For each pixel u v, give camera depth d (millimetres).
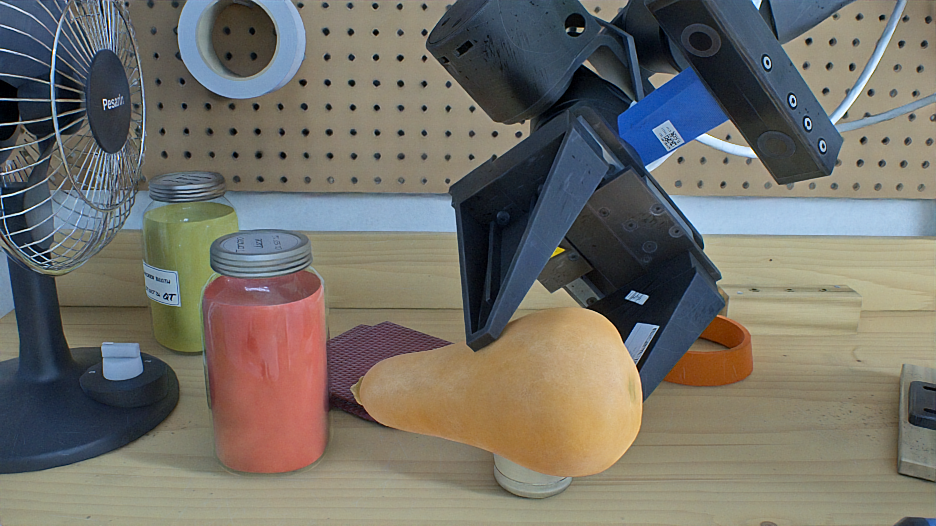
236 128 858
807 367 798
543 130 347
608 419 288
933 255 930
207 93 846
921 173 893
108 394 648
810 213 935
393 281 922
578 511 566
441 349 333
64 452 601
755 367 797
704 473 614
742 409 713
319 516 556
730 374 758
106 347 669
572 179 328
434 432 327
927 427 652
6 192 615
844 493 590
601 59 451
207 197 769
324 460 624
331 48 835
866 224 941
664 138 402
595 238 387
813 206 932
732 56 358
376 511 562
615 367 293
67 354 674
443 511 564
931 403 673
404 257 913
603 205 373
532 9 406
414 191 884
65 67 599
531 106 417
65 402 642
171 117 852
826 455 640
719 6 345
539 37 406
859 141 880
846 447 652
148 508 559
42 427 617
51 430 616
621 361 298
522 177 346
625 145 373
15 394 643
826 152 386
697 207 929
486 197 354
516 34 400
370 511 562
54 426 619
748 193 895
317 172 875
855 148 882
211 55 801
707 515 563
